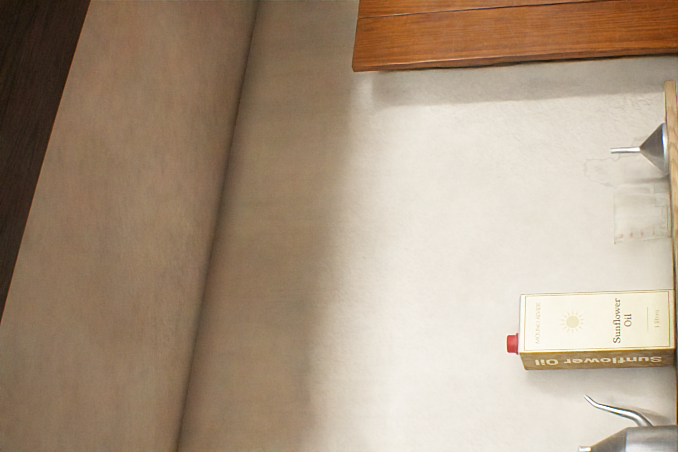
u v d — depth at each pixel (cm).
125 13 200.9
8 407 158.5
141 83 206.8
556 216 220.6
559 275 213.9
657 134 207.9
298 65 257.6
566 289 212.1
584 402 199.6
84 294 182.8
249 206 240.8
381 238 228.4
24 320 164.3
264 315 226.1
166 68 217.8
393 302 220.2
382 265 225.1
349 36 258.2
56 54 151.5
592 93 233.3
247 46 262.4
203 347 225.9
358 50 235.1
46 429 168.5
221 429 215.5
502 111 236.7
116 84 196.8
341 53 256.2
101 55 191.5
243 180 244.7
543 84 237.6
